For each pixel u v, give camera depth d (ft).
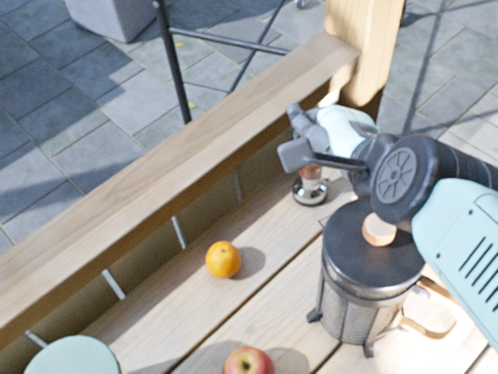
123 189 2.155
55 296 1.942
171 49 4.289
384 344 2.062
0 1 8.668
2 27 8.232
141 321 2.187
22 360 2.241
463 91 6.728
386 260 1.580
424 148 1.135
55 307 1.985
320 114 1.726
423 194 1.095
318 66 2.522
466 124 6.392
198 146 2.268
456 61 7.068
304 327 2.123
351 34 2.553
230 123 2.337
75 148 6.589
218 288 2.254
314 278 2.250
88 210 2.103
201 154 2.239
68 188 6.214
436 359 2.015
